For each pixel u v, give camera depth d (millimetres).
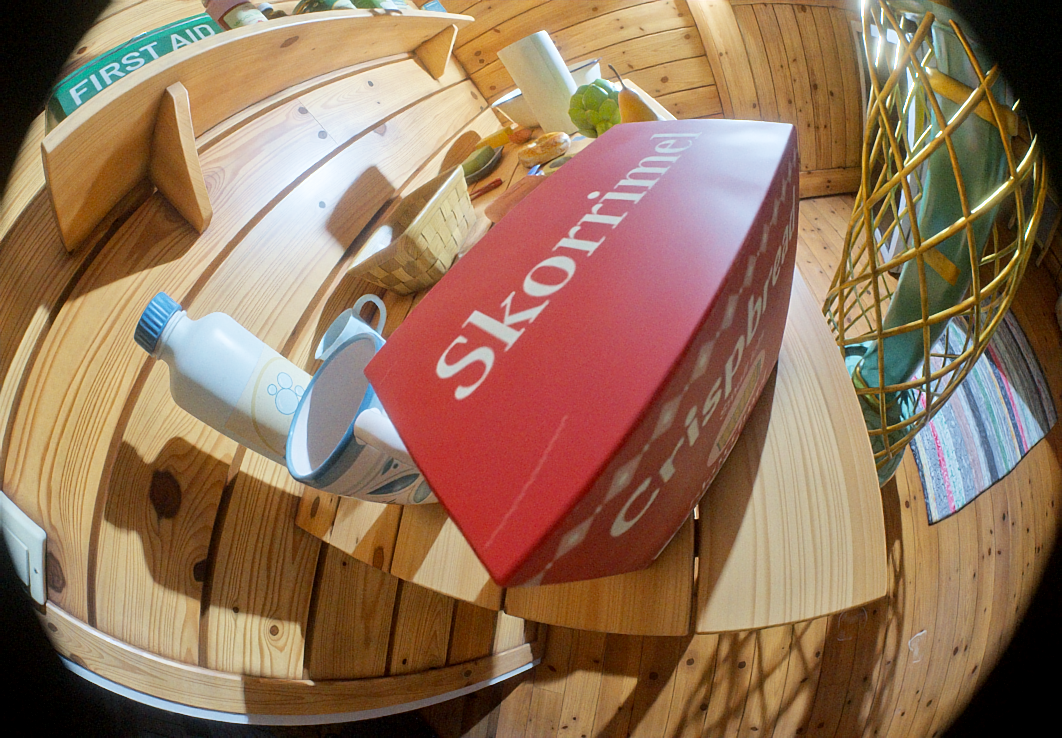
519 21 653
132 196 115
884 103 89
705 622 95
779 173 50
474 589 154
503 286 71
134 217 125
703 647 478
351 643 275
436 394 62
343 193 408
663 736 356
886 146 156
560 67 415
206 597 151
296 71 254
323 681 207
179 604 114
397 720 518
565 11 608
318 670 215
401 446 111
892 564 307
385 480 137
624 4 551
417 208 473
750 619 85
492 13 627
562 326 55
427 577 171
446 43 560
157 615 82
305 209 347
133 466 123
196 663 90
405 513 209
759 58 573
